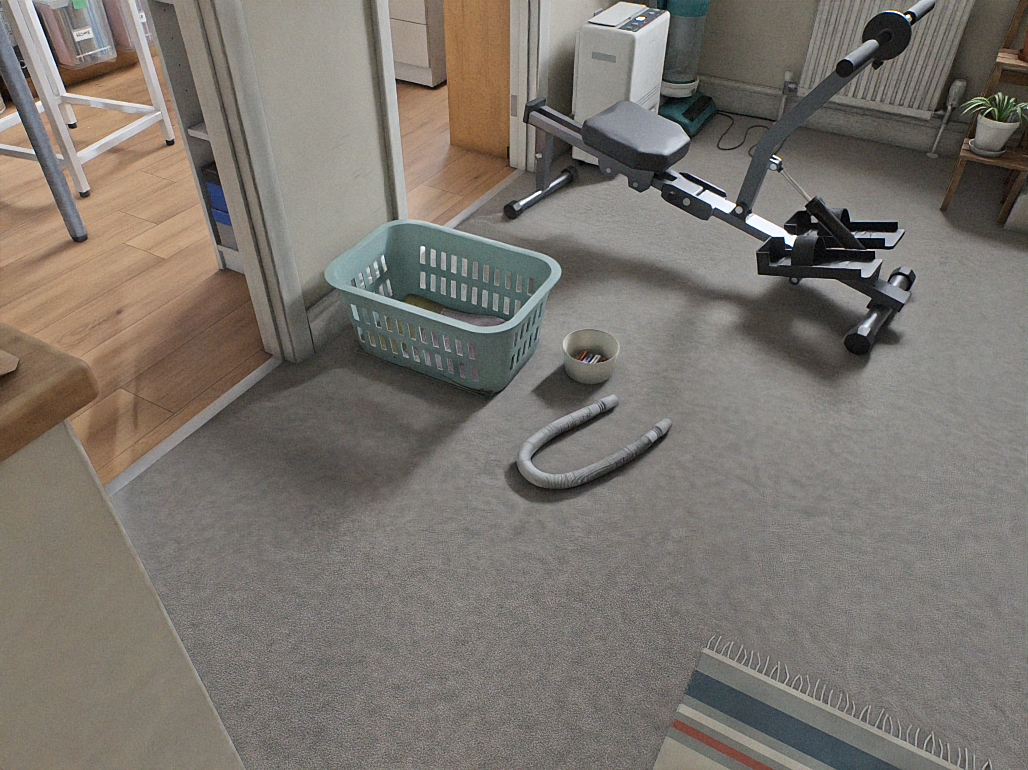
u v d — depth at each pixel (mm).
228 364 1972
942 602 1463
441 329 1779
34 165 2823
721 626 1417
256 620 1414
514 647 1379
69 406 279
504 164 2888
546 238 2477
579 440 1779
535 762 1227
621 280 2295
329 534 1565
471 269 2053
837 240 2102
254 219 1721
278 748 1239
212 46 1481
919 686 1334
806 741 1254
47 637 319
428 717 1280
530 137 2761
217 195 2136
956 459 1750
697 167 2889
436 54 3402
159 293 2211
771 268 2111
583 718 1282
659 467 1718
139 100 3313
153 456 1721
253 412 1837
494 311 2086
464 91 2847
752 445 1775
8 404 263
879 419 1847
